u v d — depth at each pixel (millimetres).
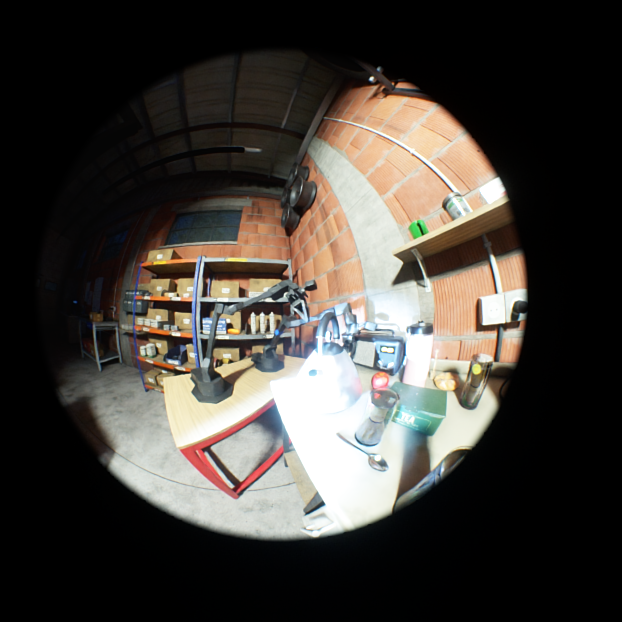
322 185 859
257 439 478
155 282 1033
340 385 201
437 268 179
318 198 973
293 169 1160
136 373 683
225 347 1279
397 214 308
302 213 1388
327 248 942
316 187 969
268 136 1010
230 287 1319
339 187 630
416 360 141
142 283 1114
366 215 484
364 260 561
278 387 341
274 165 1782
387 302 423
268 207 1982
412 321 284
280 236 1917
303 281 1438
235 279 1600
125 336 805
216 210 1805
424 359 122
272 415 807
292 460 201
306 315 419
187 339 1259
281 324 651
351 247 673
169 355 851
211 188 1707
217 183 1897
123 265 947
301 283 1502
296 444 109
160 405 469
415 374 129
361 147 283
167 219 1372
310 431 138
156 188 1354
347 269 730
